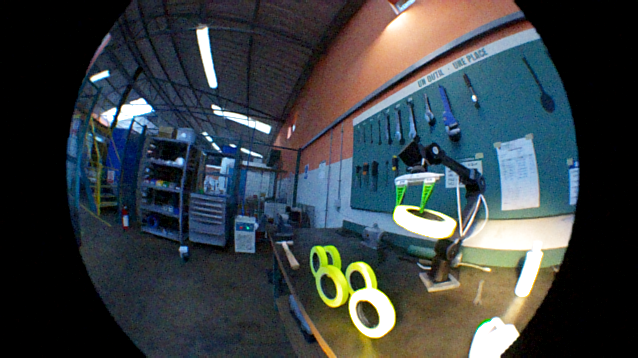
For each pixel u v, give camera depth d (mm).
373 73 1303
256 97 5455
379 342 157
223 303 861
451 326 126
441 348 78
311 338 543
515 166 273
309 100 3398
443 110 648
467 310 147
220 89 5139
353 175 1418
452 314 164
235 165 2687
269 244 2881
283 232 982
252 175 9234
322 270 361
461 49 455
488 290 166
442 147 660
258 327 707
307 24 2266
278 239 880
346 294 285
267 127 8203
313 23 2225
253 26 2234
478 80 407
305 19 2138
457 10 326
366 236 883
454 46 475
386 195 1013
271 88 4775
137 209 1501
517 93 207
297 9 1891
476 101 421
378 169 1126
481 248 365
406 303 279
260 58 3419
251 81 4497
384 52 1143
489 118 392
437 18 520
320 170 2194
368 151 1262
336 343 168
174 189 1743
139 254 752
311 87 3456
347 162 1584
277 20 2182
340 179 1650
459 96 540
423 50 735
